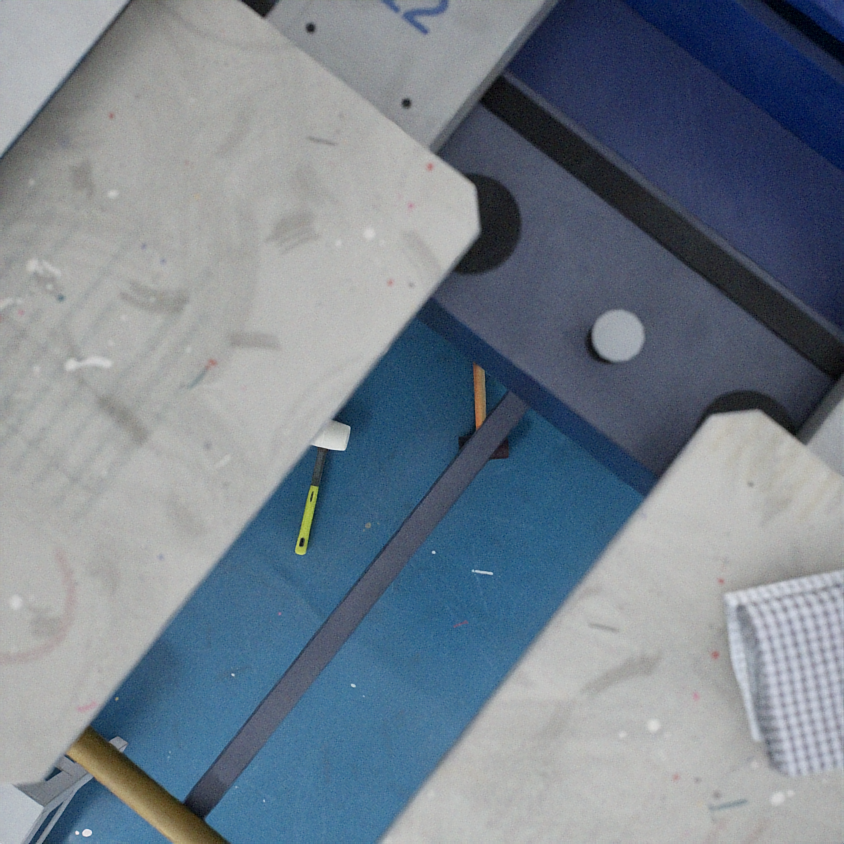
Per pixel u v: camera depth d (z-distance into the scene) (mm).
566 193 775
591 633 673
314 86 695
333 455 1541
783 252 875
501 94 773
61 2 579
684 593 674
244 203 691
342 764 1515
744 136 880
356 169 691
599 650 672
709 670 671
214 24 698
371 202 690
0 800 1261
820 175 878
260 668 1524
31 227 691
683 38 870
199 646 1527
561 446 1538
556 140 771
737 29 802
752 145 880
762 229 876
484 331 770
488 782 668
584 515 1532
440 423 1542
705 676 671
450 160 777
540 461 1537
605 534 1530
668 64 885
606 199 770
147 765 1518
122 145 694
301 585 1531
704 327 768
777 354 767
